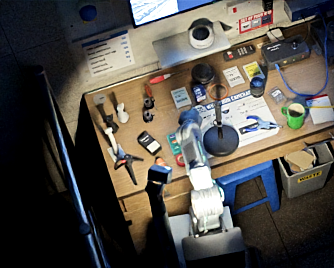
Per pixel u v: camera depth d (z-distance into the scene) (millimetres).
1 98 3543
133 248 4107
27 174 4095
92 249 2931
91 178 4322
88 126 3924
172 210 3619
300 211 4121
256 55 3696
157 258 3984
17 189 4178
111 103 3635
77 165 3949
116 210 4237
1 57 3329
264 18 3645
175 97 3603
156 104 3605
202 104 3579
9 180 4087
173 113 3569
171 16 3325
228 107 3554
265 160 3520
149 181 2569
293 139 3436
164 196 3431
